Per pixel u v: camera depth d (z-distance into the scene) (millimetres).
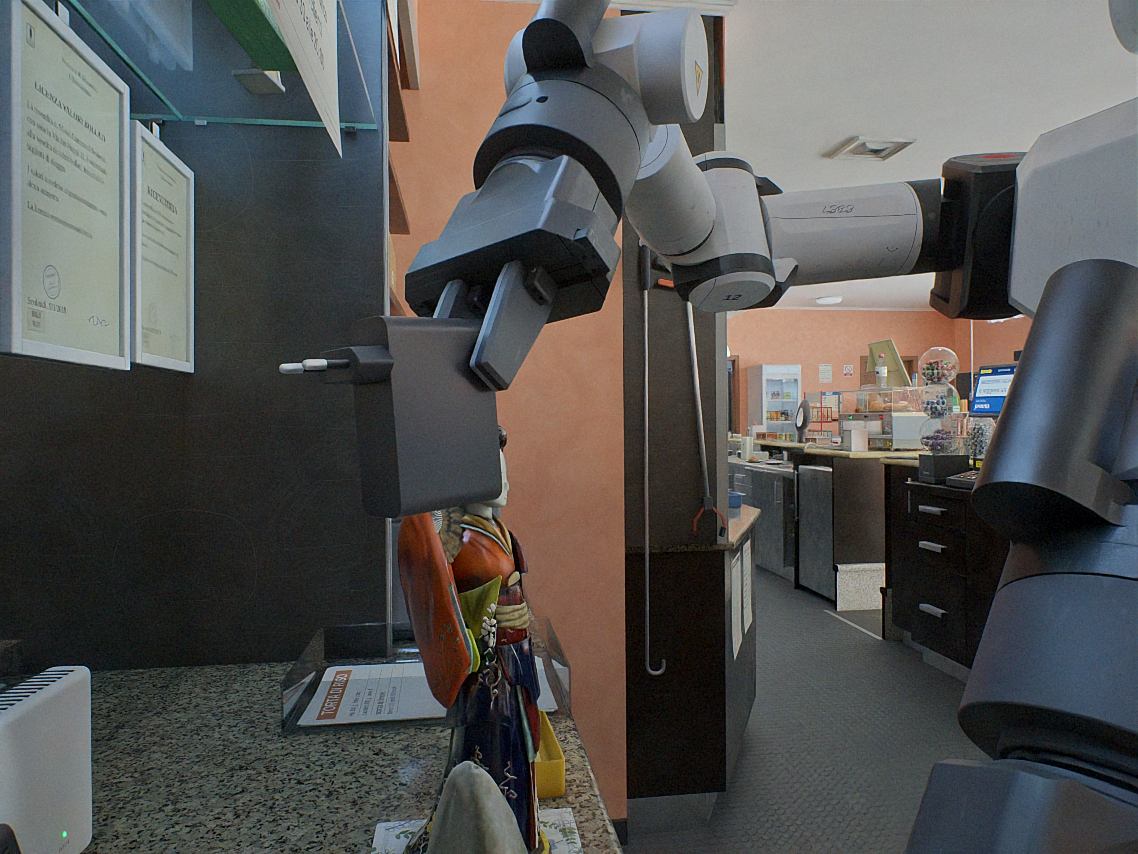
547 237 356
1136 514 222
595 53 456
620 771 2156
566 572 2135
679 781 2223
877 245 725
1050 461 230
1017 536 253
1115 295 256
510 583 609
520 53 490
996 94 2839
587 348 2142
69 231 784
